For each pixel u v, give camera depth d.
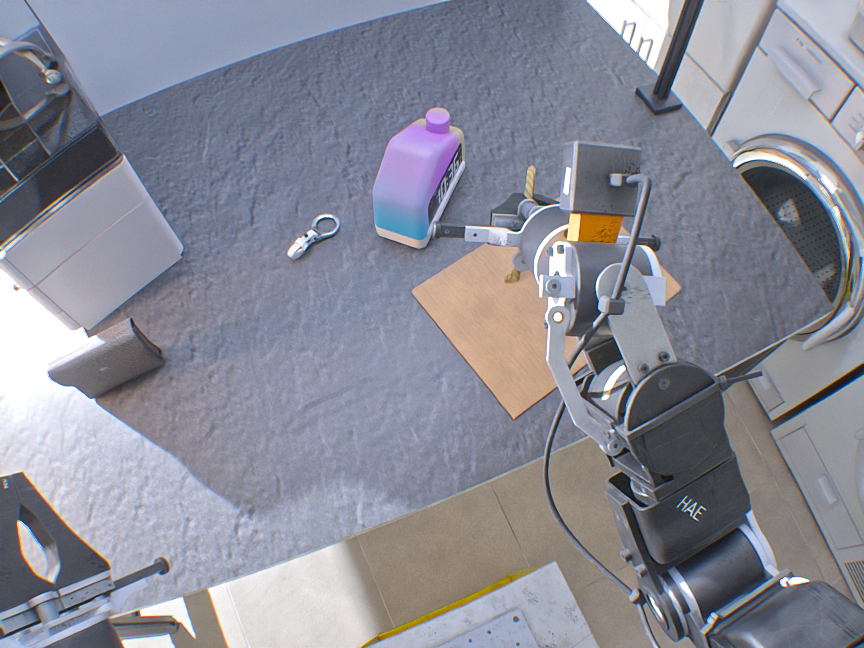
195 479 0.658
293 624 1.216
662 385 0.307
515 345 0.719
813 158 0.928
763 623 0.253
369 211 0.814
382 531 1.307
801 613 0.244
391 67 0.943
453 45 0.966
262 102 0.916
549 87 0.917
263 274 0.774
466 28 0.987
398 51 0.961
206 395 0.703
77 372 0.628
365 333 0.735
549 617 0.799
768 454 1.352
